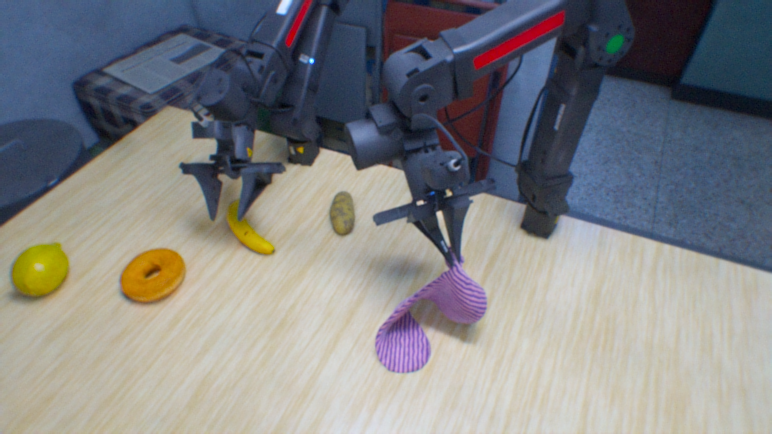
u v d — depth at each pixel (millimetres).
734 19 2243
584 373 679
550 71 1515
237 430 634
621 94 2641
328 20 912
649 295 769
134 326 749
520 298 770
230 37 1778
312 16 901
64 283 810
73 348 724
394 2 1484
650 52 2597
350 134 588
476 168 1816
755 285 778
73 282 811
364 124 594
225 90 711
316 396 664
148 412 653
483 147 1653
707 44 2359
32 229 901
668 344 708
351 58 1628
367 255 840
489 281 795
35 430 639
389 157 607
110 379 688
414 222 651
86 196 963
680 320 736
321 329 738
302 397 664
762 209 2002
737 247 1861
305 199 943
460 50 541
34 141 1275
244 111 763
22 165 1204
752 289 773
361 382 677
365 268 820
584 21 570
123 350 720
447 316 714
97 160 1044
